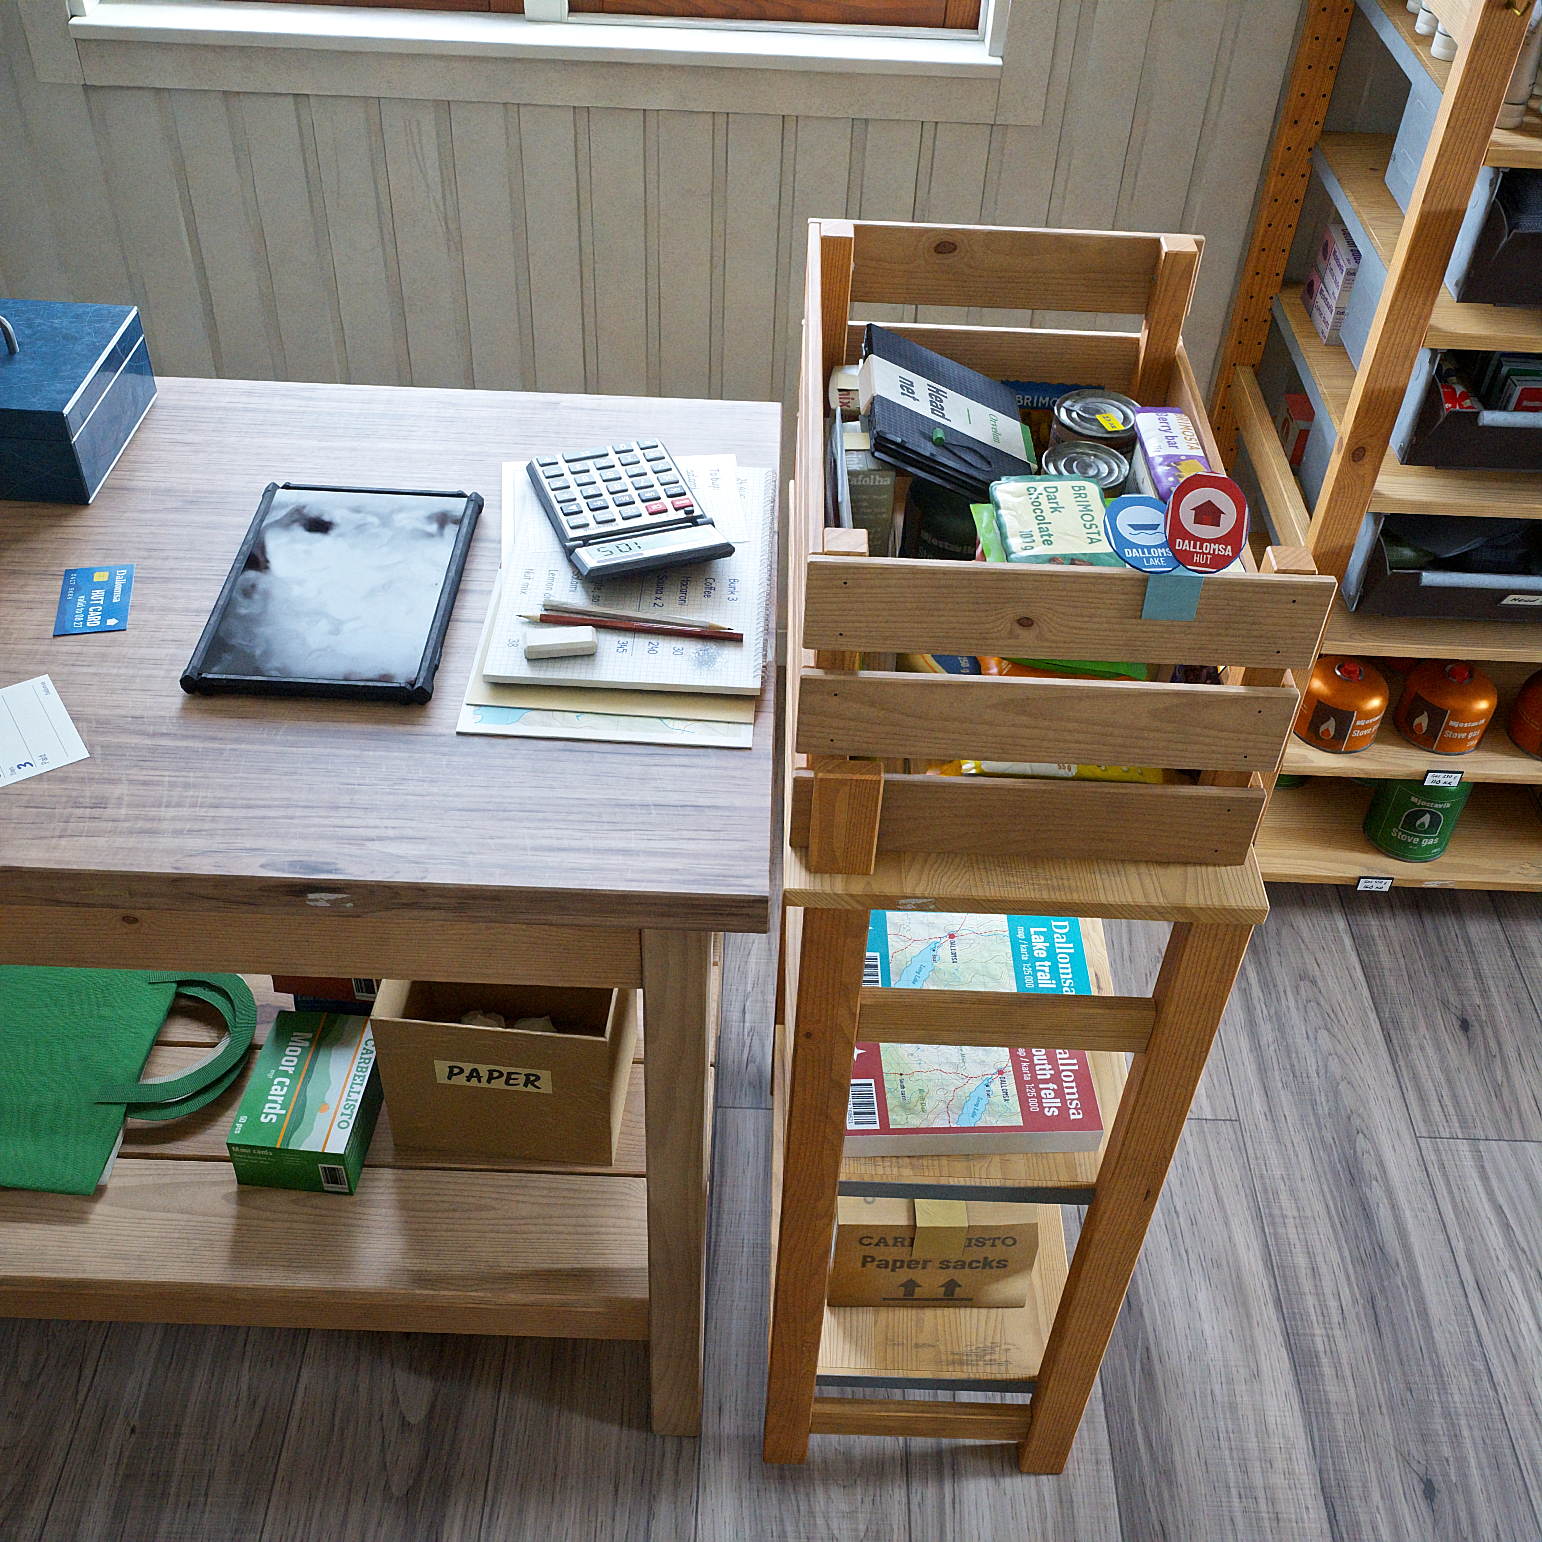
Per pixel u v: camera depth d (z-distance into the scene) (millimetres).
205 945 1233
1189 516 992
